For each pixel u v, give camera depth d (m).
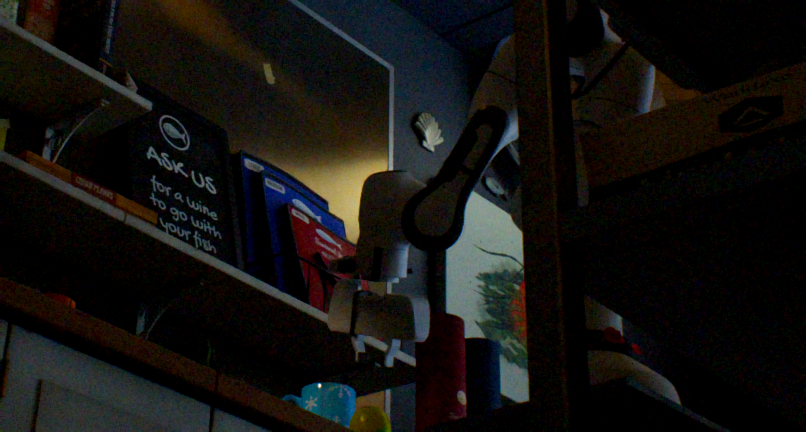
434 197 2.302
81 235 2.493
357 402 3.102
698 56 1.141
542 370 0.804
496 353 2.793
